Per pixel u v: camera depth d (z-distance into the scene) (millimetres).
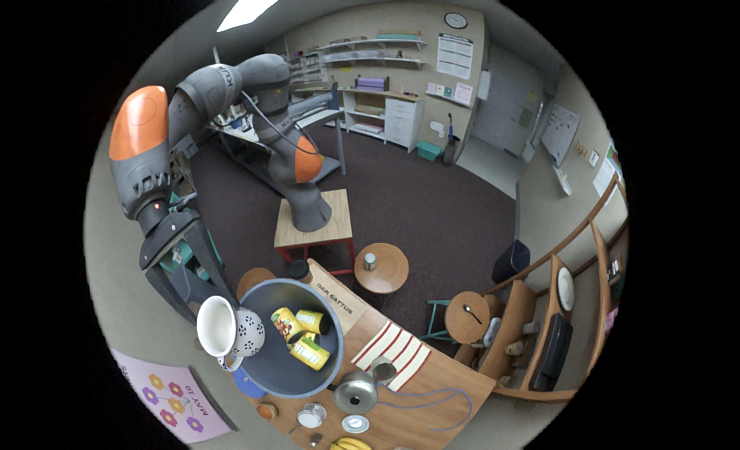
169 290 126
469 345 901
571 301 280
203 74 109
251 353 178
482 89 1266
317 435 285
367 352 507
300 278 562
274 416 306
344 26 1256
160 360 235
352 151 2523
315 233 900
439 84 1508
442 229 1650
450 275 1377
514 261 1211
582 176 350
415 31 899
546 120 2111
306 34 1576
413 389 409
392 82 1896
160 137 83
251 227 1795
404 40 1062
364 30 1241
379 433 301
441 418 304
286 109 416
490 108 2210
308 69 2298
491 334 751
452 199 1878
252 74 244
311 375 364
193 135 3960
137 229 597
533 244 1041
